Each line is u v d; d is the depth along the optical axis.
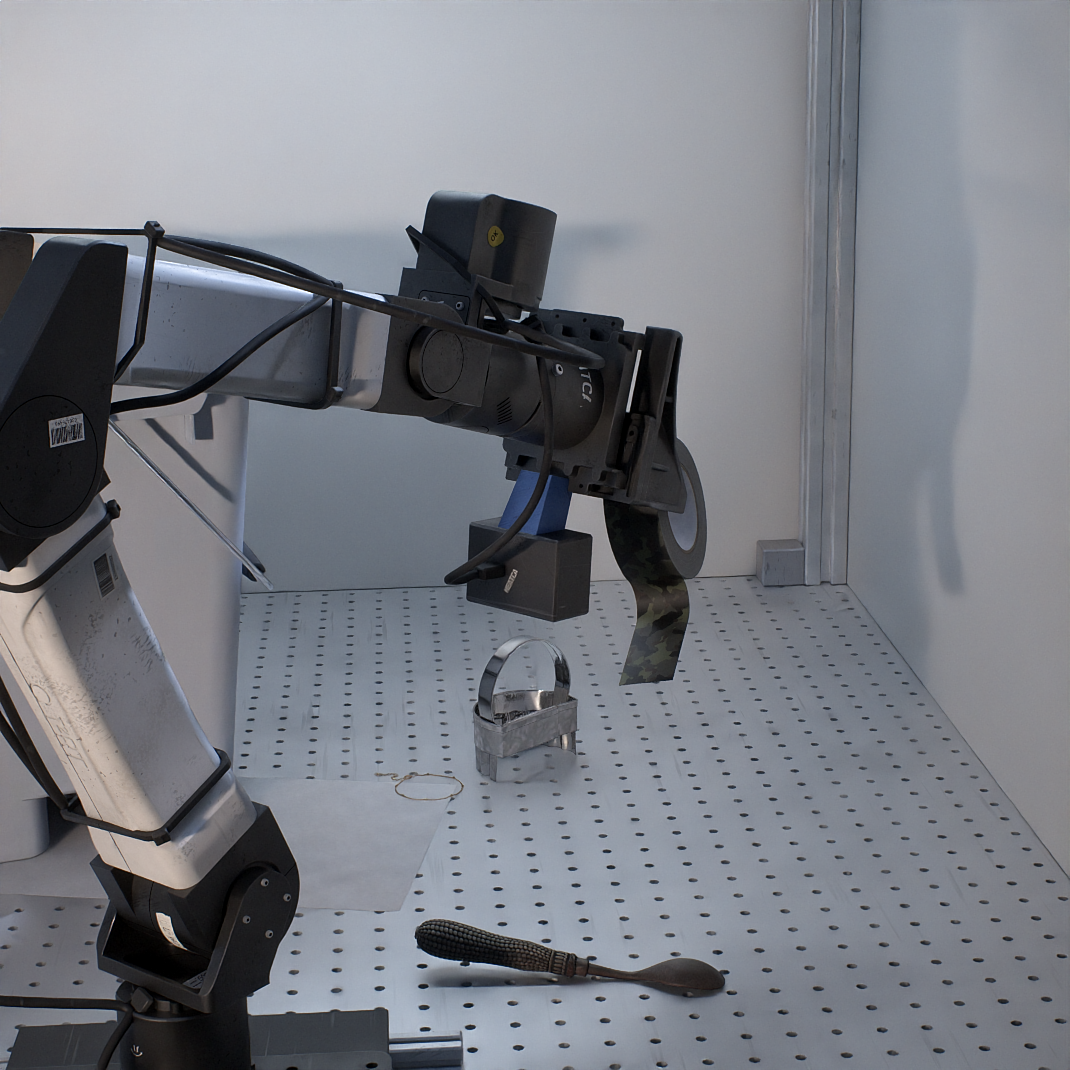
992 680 1.500
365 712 1.659
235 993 0.987
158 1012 0.993
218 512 1.373
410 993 1.207
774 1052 1.135
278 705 1.678
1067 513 1.320
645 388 1.180
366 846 1.407
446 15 1.851
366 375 1.006
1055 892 1.323
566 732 1.552
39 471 0.843
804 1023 1.166
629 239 1.914
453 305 1.078
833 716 1.634
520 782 1.516
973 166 1.504
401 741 1.596
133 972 1.006
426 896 1.331
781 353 1.952
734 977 1.219
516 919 1.298
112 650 0.917
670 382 1.188
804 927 1.281
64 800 0.975
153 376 0.911
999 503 1.467
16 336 0.839
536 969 1.219
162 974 1.009
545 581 1.159
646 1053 1.137
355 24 1.847
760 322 1.943
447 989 1.211
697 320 1.938
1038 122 1.351
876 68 1.788
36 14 1.826
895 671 1.734
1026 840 1.401
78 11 1.828
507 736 1.507
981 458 1.509
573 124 1.883
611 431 1.163
